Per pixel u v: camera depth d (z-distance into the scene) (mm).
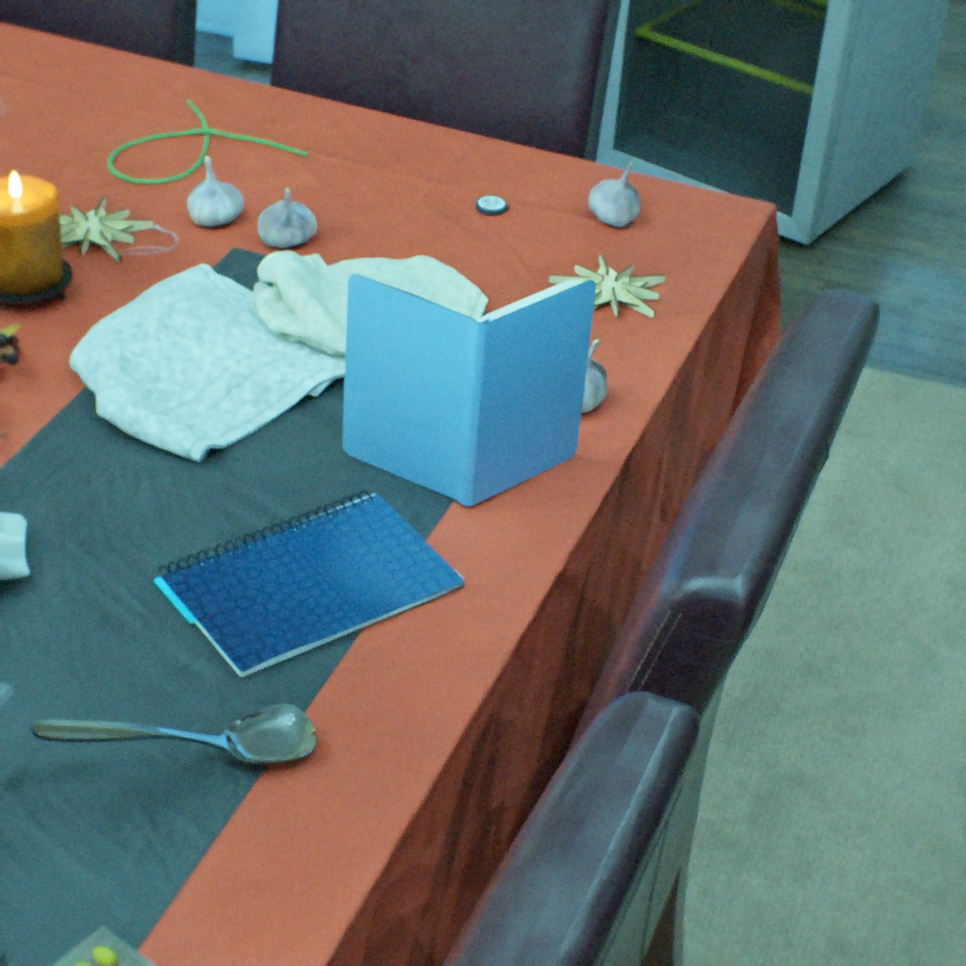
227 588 1483
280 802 1319
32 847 1272
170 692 1399
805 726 2510
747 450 1311
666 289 1910
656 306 1882
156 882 1254
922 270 3518
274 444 1656
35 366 1731
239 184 2031
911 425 3095
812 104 3394
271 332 1780
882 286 3461
